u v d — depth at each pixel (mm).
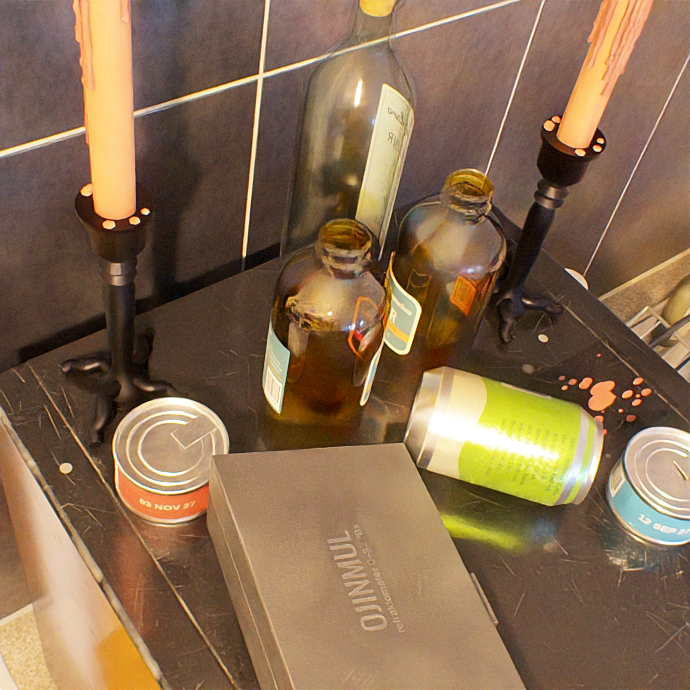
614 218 1287
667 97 1129
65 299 731
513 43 859
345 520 521
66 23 565
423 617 498
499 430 568
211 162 725
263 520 497
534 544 593
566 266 1300
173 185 717
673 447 616
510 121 949
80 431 599
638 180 1247
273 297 695
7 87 571
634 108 1096
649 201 1321
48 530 611
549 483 571
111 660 606
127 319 564
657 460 608
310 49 705
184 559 553
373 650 471
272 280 706
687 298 1340
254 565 476
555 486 571
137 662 533
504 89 902
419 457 583
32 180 631
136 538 557
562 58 927
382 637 479
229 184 755
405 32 760
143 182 695
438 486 610
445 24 782
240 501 500
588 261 1337
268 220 819
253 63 680
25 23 549
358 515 528
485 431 568
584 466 569
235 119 708
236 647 524
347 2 695
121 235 495
